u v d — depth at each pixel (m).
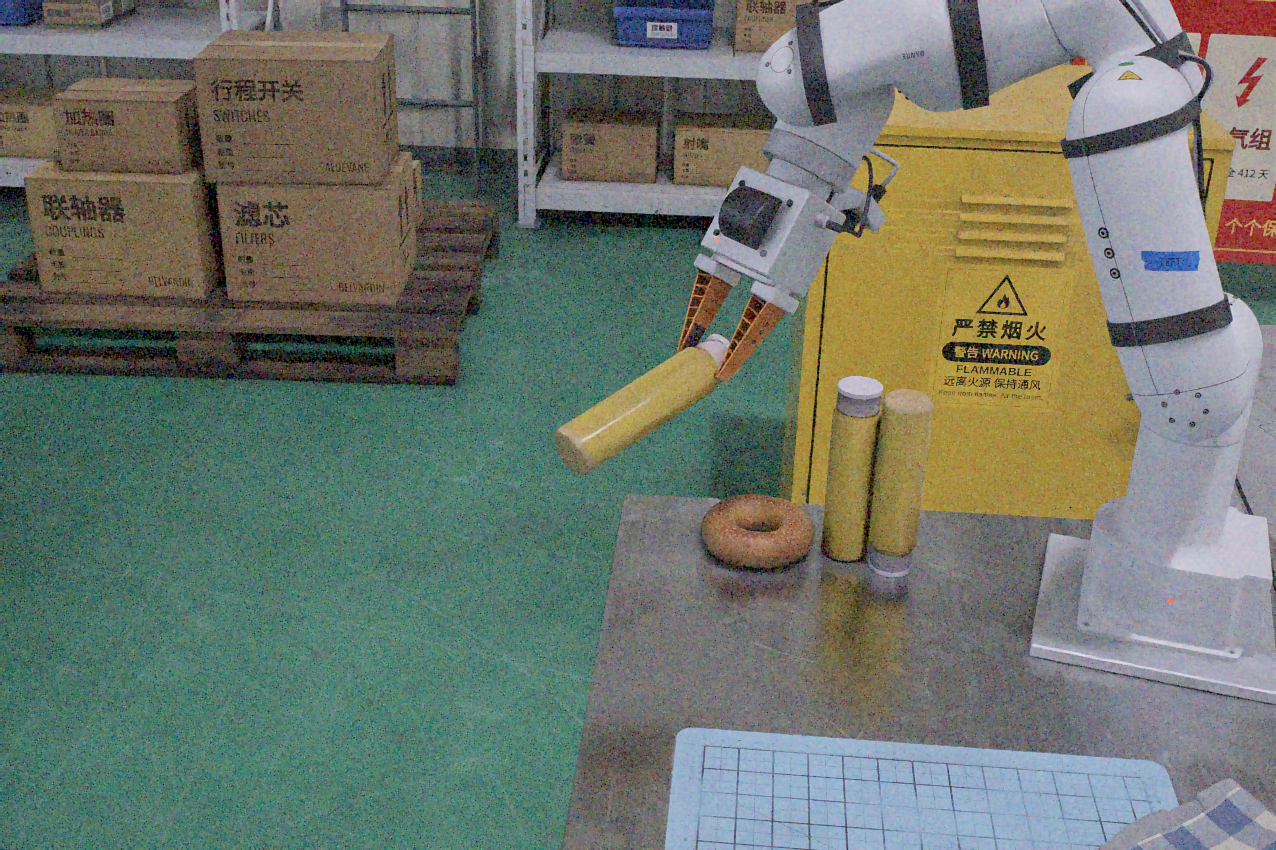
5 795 2.196
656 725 1.108
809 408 2.348
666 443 3.292
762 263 1.172
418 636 2.596
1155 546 1.182
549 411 3.428
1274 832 0.994
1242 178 3.938
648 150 4.612
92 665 2.496
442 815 2.180
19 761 2.267
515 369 3.639
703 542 1.352
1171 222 0.989
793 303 1.190
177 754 2.292
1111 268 1.020
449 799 2.212
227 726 2.357
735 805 1.026
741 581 1.293
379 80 3.450
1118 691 1.158
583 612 2.675
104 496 3.023
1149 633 1.192
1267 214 3.973
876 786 1.047
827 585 1.290
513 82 5.112
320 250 3.560
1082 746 1.095
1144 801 1.037
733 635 1.218
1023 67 1.097
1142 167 0.982
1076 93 1.069
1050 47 1.077
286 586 2.732
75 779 2.233
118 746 2.306
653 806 1.027
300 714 2.389
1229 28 3.775
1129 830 0.997
